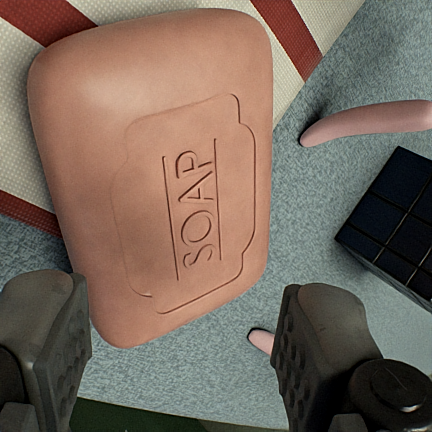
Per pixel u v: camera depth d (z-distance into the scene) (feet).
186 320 0.442
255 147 0.386
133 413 3.859
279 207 0.598
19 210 0.382
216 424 4.493
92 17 0.345
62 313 0.207
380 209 0.683
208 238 0.398
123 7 0.356
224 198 0.390
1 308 0.206
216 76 0.327
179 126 0.330
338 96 0.568
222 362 0.691
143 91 0.301
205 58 0.318
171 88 0.311
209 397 0.718
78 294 0.227
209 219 0.388
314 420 0.198
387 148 0.694
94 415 4.129
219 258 0.422
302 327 0.216
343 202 0.686
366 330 0.217
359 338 0.209
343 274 0.793
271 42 0.460
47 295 0.211
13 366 0.169
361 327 0.218
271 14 0.444
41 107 0.287
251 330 0.696
